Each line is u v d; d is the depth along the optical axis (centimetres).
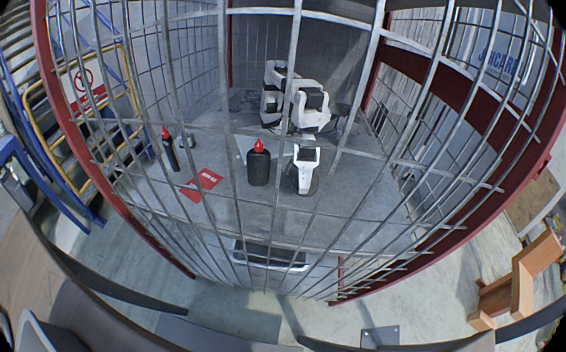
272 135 15.5
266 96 41.8
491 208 15.8
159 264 85.1
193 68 96.6
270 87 39.5
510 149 12.8
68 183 60.9
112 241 87.0
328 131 29.5
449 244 23.8
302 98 25.4
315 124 28.7
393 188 47.7
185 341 45.7
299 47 76.3
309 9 62.2
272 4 67.4
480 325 43.6
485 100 17.5
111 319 7.0
